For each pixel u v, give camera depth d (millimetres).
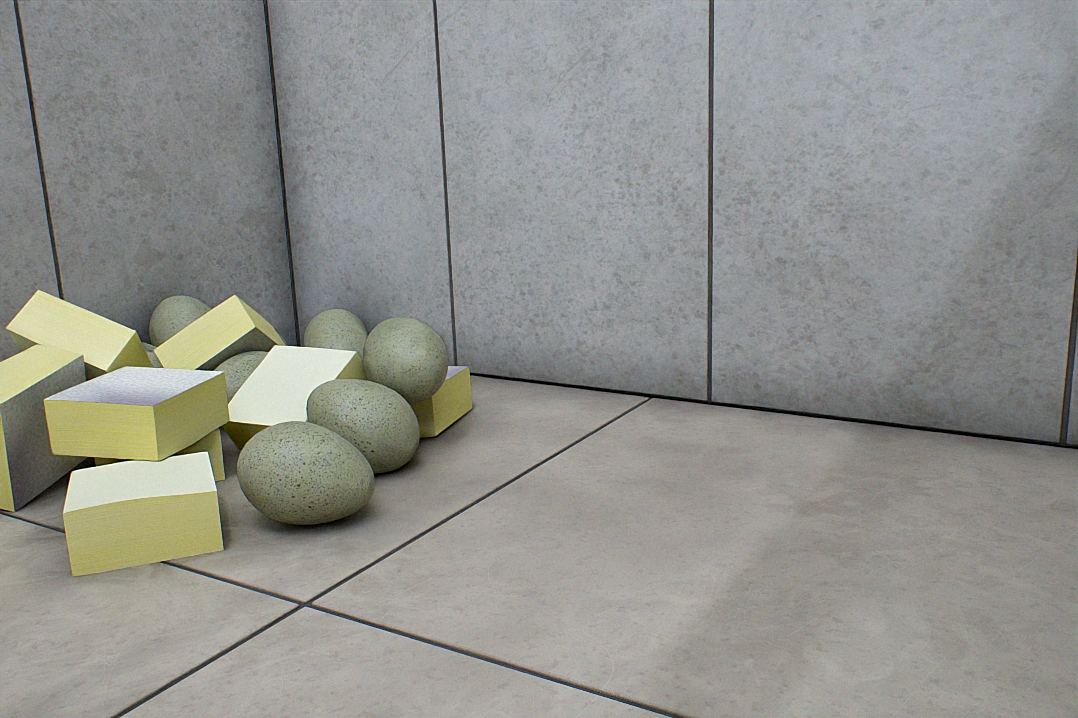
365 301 943
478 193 847
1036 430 654
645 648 419
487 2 800
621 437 701
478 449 686
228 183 907
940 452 645
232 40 896
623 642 425
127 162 815
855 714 367
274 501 538
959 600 450
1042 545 503
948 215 653
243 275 933
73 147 772
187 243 874
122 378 627
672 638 426
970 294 657
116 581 502
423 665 412
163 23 832
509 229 838
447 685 397
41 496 627
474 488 612
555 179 804
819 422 718
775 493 586
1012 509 549
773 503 571
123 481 542
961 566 483
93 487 535
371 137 895
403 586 484
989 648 409
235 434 685
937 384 681
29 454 604
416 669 409
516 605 461
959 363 670
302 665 416
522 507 579
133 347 660
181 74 852
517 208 829
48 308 656
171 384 611
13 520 589
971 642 414
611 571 492
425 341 662
